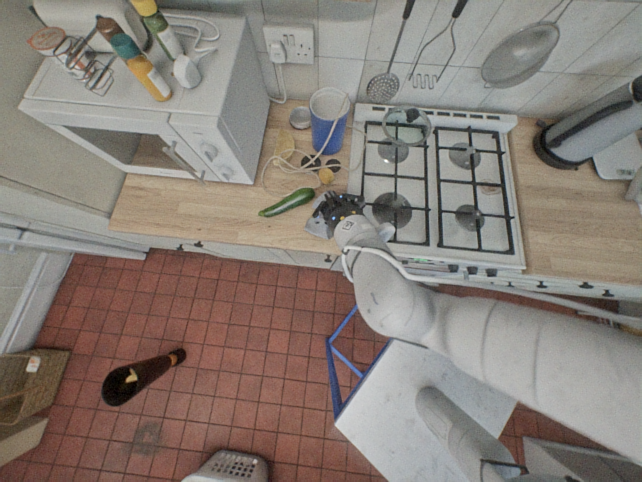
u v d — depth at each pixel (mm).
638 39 528
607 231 651
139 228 661
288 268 1530
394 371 569
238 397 1325
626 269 621
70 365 1378
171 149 491
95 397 1331
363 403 550
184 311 1458
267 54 648
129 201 685
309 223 658
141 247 1470
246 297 1480
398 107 653
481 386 559
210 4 546
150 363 1104
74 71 440
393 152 748
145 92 458
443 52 593
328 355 1046
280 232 656
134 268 1537
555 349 125
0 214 807
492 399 552
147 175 709
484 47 573
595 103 592
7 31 443
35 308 1398
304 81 720
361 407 548
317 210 442
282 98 790
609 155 698
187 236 654
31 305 1377
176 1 549
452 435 407
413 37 567
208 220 667
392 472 514
